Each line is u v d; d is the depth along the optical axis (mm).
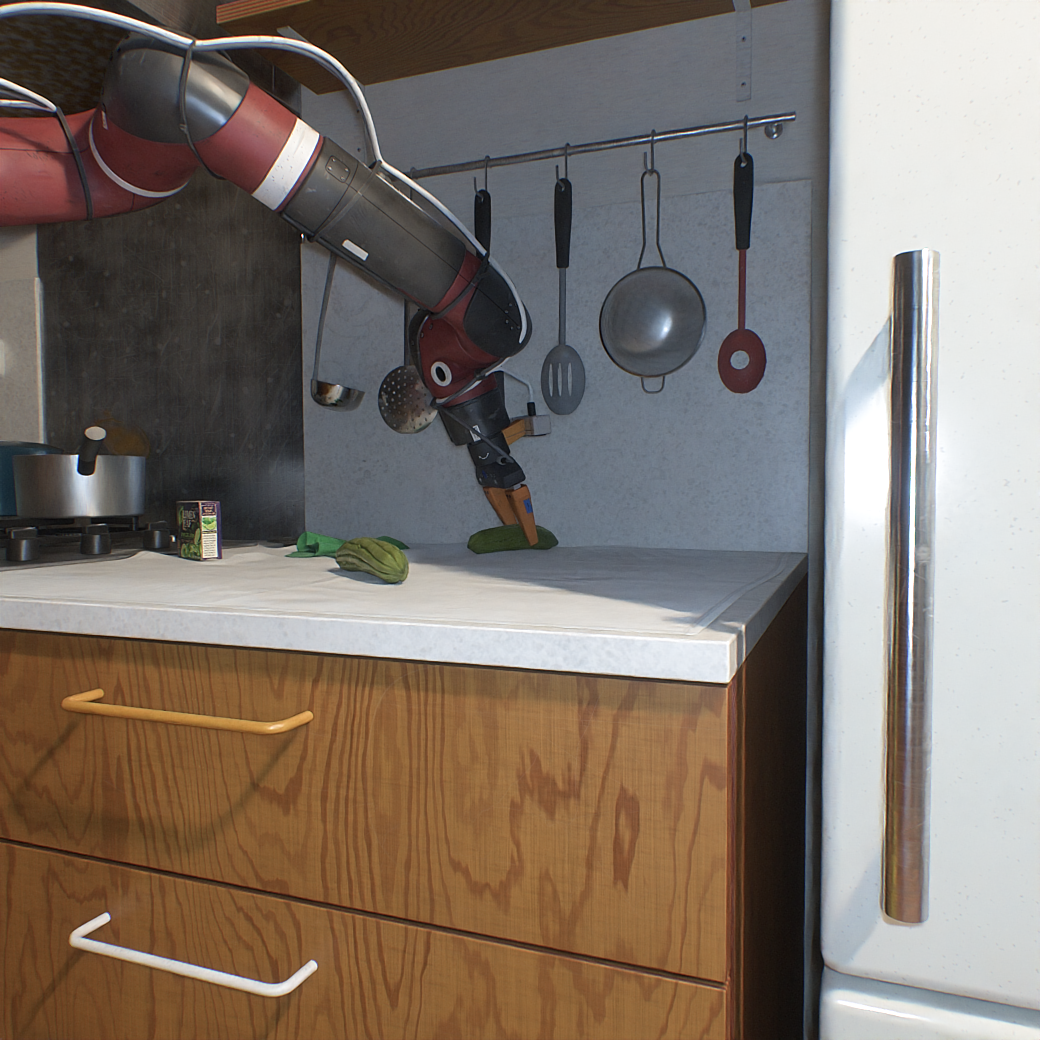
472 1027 598
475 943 594
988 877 490
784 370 1173
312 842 639
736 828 550
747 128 1157
